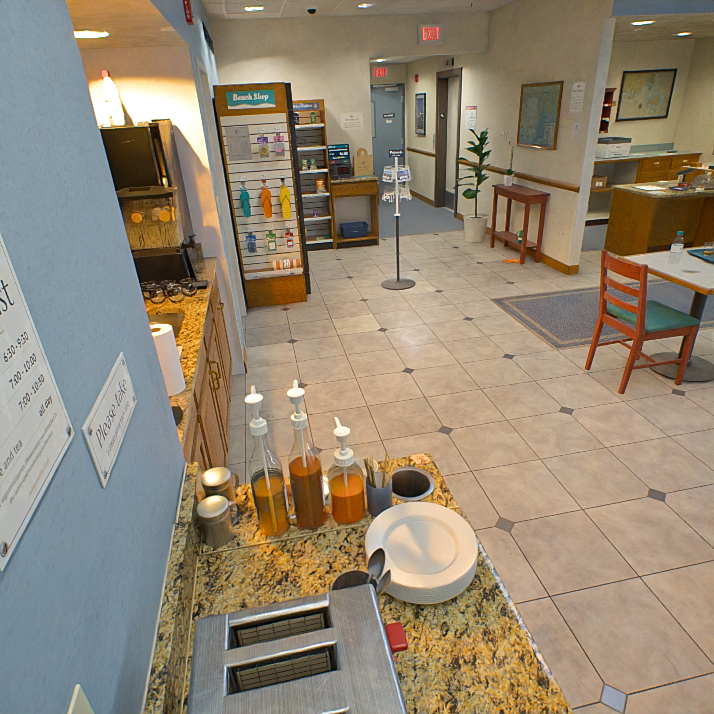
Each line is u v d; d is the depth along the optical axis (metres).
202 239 3.383
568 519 2.384
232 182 4.585
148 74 2.925
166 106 3.011
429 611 0.975
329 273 6.062
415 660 0.891
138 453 0.897
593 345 3.546
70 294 0.689
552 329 4.303
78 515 0.620
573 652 1.818
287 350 4.201
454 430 3.069
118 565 0.729
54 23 0.771
